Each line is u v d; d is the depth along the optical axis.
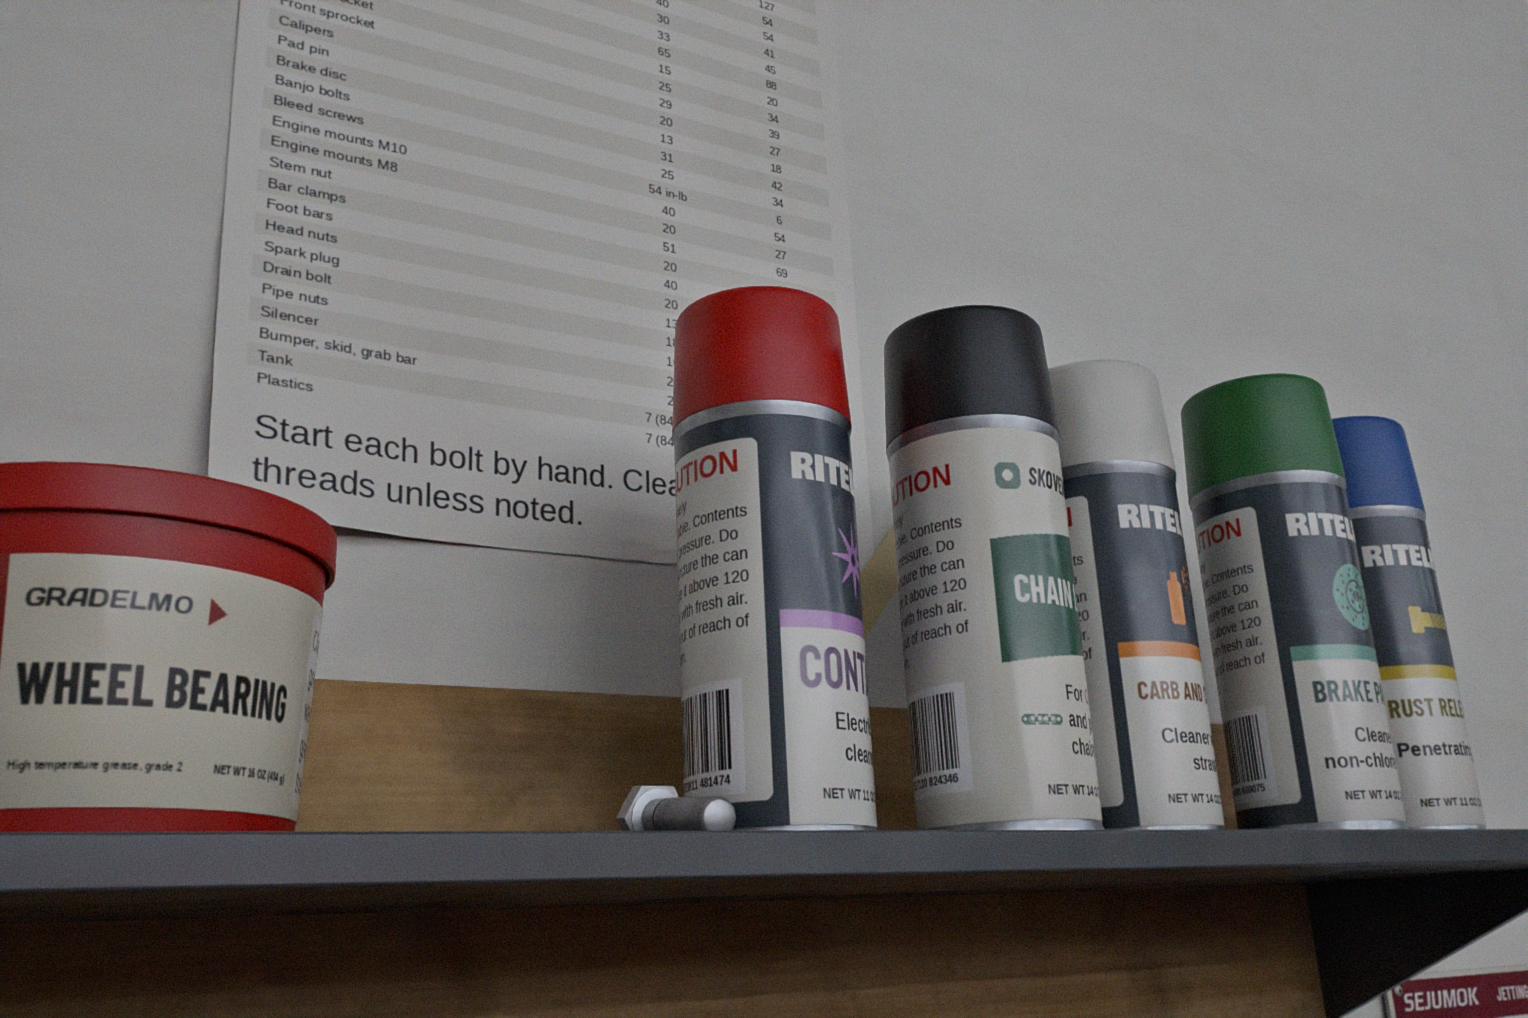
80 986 0.437
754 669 0.453
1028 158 0.798
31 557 0.331
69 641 0.328
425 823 0.505
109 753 0.326
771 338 0.489
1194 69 0.905
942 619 0.489
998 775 0.465
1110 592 0.544
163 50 0.556
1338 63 0.995
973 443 0.501
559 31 0.653
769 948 0.559
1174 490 0.572
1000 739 0.469
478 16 0.633
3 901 0.302
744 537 0.467
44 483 0.334
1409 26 1.062
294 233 0.559
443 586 0.549
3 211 0.507
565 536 0.581
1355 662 0.561
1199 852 0.435
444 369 0.575
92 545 0.335
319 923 0.478
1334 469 0.590
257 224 0.552
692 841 0.351
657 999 0.530
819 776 0.444
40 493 0.333
